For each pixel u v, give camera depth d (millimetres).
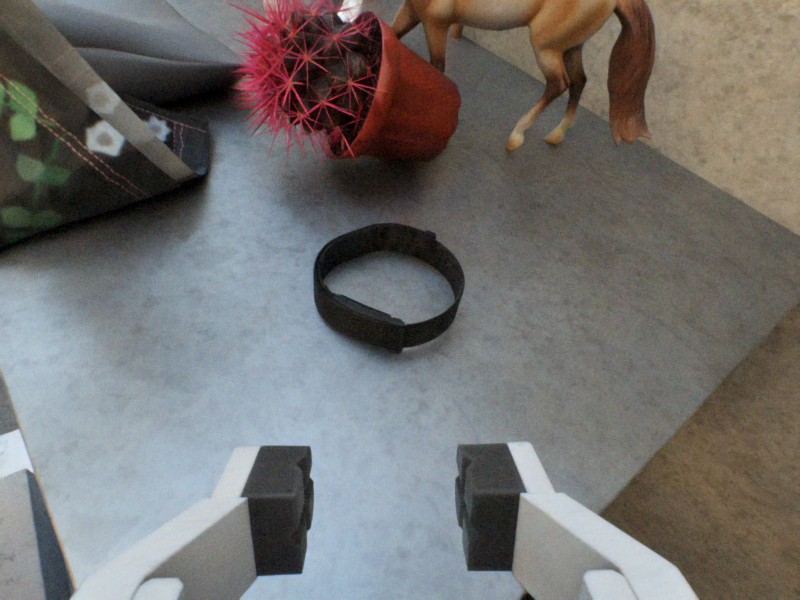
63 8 285
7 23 229
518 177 339
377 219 289
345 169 318
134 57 296
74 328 213
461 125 376
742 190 362
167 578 65
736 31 326
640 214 330
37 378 196
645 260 299
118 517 168
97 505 169
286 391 208
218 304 233
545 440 209
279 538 85
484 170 339
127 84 300
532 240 296
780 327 380
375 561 170
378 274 260
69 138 229
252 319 230
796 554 448
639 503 582
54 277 230
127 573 65
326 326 233
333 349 225
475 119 385
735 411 438
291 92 265
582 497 195
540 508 79
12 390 192
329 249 243
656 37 365
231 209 277
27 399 190
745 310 281
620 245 305
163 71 306
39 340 207
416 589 166
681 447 500
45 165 227
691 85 360
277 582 161
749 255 317
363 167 322
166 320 223
